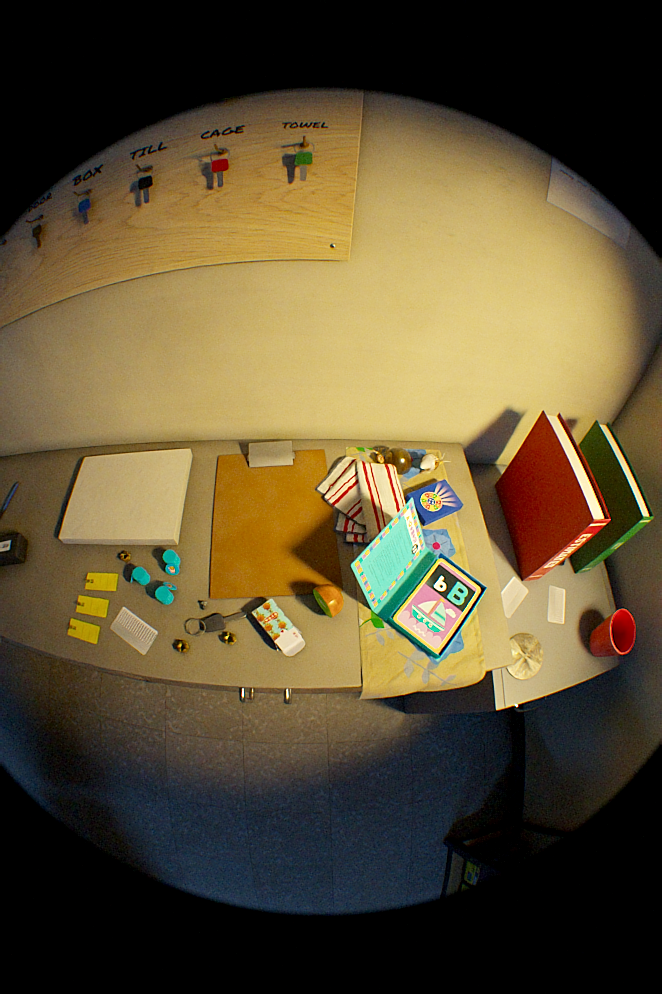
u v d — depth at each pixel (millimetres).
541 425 624
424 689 556
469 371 630
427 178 315
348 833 852
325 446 780
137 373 604
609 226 276
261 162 287
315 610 584
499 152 237
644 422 584
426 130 233
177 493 669
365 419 746
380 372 640
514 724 1065
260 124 224
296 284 484
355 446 784
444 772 996
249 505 687
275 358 607
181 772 957
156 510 646
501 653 543
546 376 621
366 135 257
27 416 643
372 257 444
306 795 951
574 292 437
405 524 592
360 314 534
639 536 621
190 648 534
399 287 488
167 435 759
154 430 742
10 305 370
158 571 605
